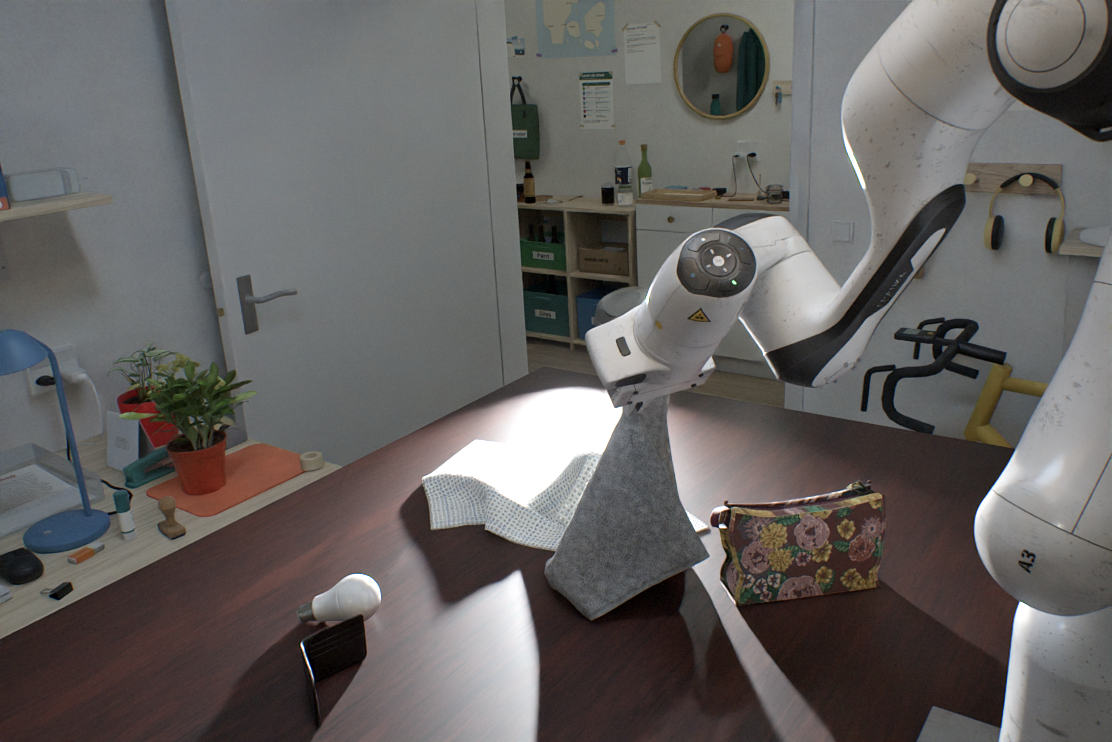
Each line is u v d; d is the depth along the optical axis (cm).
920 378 245.6
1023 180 210.4
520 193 509.7
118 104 221.6
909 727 94.2
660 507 112.2
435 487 149.7
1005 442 206.5
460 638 112.8
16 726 101.8
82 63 213.5
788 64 433.4
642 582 114.4
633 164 496.7
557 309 514.9
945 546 126.9
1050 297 221.8
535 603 119.1
